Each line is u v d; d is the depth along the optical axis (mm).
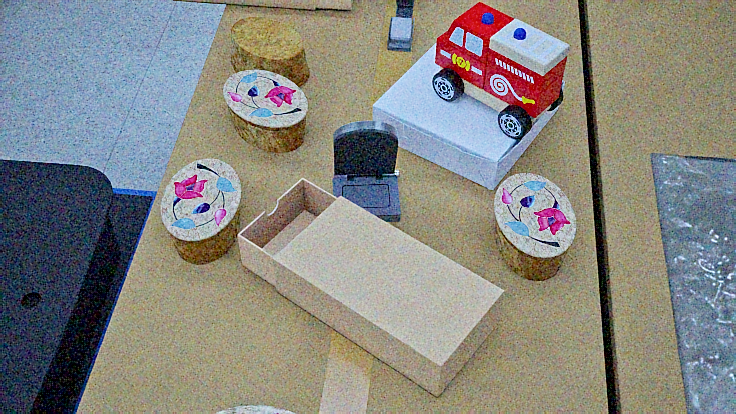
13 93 1772
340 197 1023
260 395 921
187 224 1005
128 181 1615
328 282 942
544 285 1018
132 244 1269
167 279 1020
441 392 920
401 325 906
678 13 1363
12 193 1191
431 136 1119
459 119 1127
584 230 1073
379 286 939
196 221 1008
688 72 1270
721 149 1167
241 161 1147
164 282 1017
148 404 914
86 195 1190
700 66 1279
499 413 910
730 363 950
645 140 1177
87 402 915
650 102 1227
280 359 950
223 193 1037
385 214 1070
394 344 907
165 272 1027
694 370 944
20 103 1753
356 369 942
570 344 965
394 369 940
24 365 1016
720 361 952
